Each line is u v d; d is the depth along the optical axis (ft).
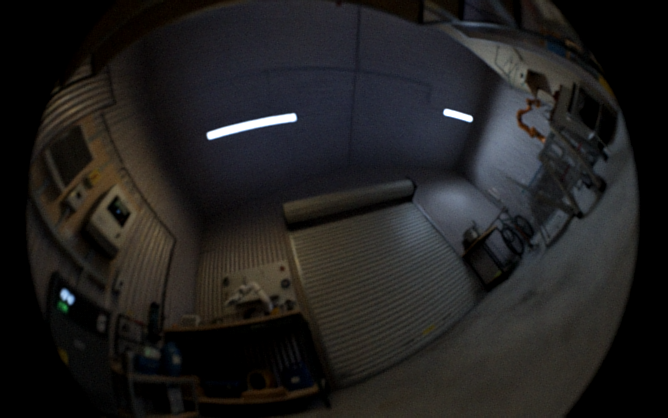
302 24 4.983
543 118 4.603
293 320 4.105
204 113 5.757
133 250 2.944
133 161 3.195
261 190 10.587
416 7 1.676
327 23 5.380
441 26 3.148
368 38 6.692
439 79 8.485
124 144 2.621
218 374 3.729
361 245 8.121
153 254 3.919
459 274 6.824
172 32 2.181
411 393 1.885
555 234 2.921
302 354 4.789
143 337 2.058
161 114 4.367
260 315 5.709
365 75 8.611
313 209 8.523
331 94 8.774
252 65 5.511
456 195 11.669
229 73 5.221
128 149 2.862
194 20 2.392
